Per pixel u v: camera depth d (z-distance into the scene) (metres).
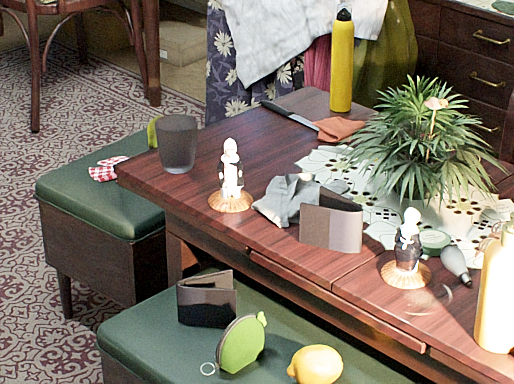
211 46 3.187
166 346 1.859
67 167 2.483
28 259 2.881
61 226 2.435
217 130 2.250
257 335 1.800
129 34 3.727
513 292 1.491
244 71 2.989
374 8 2.784
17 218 3.083
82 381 2.411
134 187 2.084
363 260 1.788
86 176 2.433
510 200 1.969
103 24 4.234
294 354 1.834
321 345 1.749
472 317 1.637
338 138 2.179
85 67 4.148
